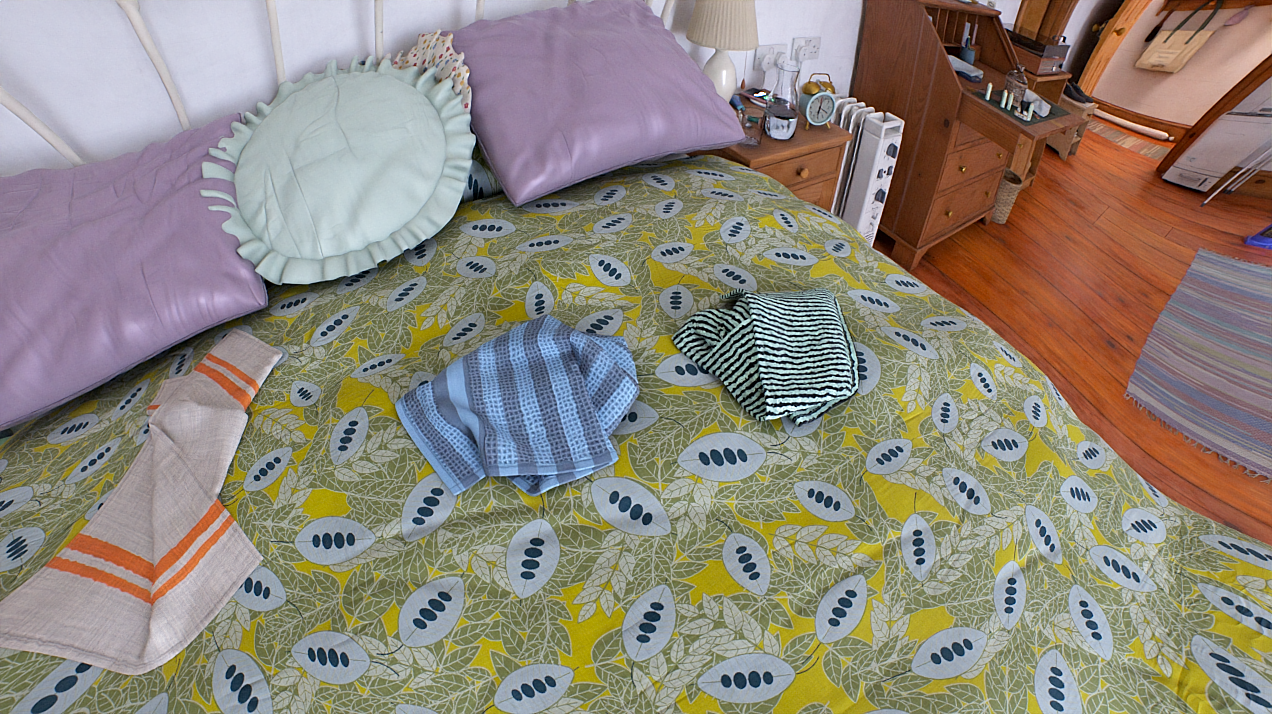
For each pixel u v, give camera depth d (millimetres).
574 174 947
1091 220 2693
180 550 465
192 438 583
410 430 606
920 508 556
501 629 474
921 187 1942
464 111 935
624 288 801
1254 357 1850
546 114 925
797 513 558
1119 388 1706
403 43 1110
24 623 425
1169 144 4094
